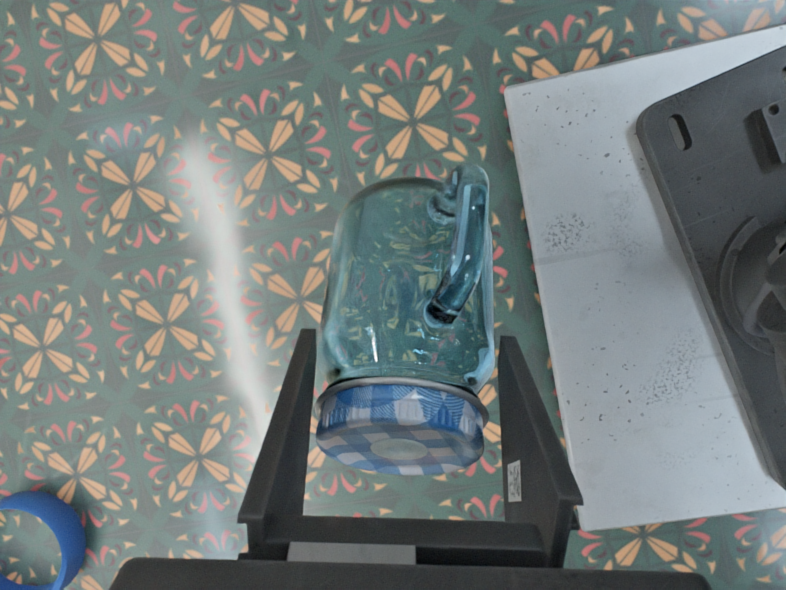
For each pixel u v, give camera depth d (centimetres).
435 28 29.2
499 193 29.8
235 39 30.5
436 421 16.3
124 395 33.8
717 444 29.0
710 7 27.6
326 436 17.4
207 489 33.9
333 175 30.7
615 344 29.0
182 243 32.2
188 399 33.3
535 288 30.2
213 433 33.4
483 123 29.5
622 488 29.9
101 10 31.1
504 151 29.5
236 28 30.4
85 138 32.1
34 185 32.8
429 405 16.4
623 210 28.2
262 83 30.6
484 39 29.0
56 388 34.2
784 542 30.2
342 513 33.0
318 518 11.9
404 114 29.9
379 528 11.7
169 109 31.3
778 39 26.5
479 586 10.1
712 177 26.6
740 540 30.5
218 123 31.1
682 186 26.8
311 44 30.0
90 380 33.9
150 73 31.2
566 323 29.2
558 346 29.4
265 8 30.1
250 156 31.1
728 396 28.7
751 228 26.1
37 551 35.8
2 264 33.7
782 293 17.0
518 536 11.6
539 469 13.5
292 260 31.6
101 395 33.9
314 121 30.5
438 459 18.9
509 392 17.0
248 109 30.8
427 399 16.5
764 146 26.2
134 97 31.5
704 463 29.2
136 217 32.3
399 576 10.2
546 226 28.7
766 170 26.3
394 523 11.8
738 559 30.6
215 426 33.3
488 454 31.6
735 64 26.8
